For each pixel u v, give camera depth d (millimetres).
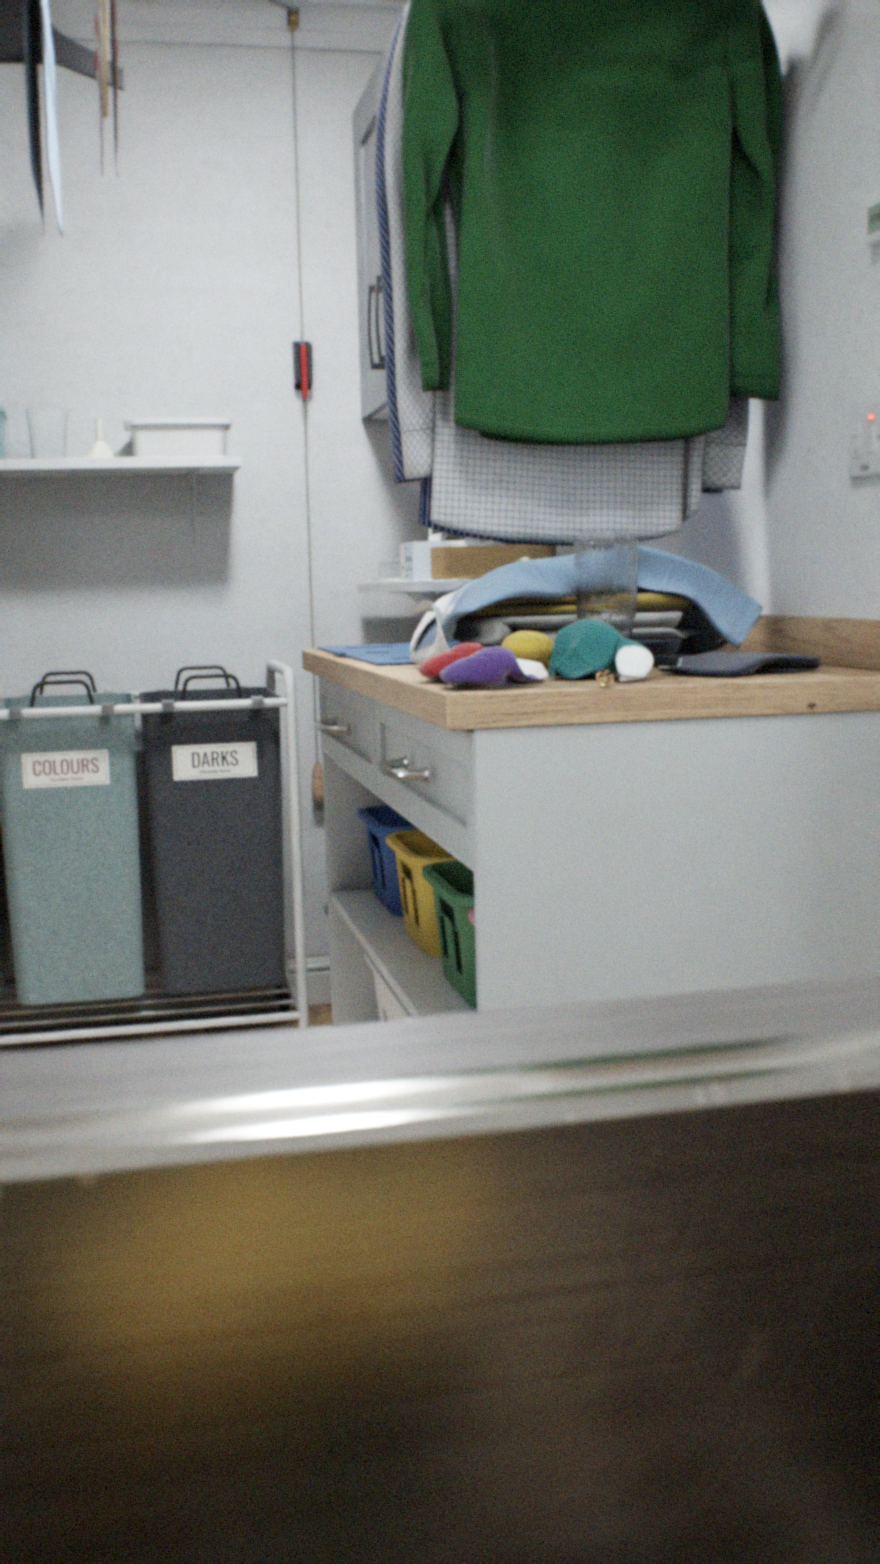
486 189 1734
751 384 1832
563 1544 282
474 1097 279
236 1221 262
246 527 3348
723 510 2115
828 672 1662
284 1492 269
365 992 2737
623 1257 280
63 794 2909
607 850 1545
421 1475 274
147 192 3201
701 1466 288
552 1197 275
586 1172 276
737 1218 284
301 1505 270
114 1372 260
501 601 1799
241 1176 262
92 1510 261
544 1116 274
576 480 1878
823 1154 287
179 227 3227
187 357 3268
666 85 1776
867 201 1627
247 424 3317
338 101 3266
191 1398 263
